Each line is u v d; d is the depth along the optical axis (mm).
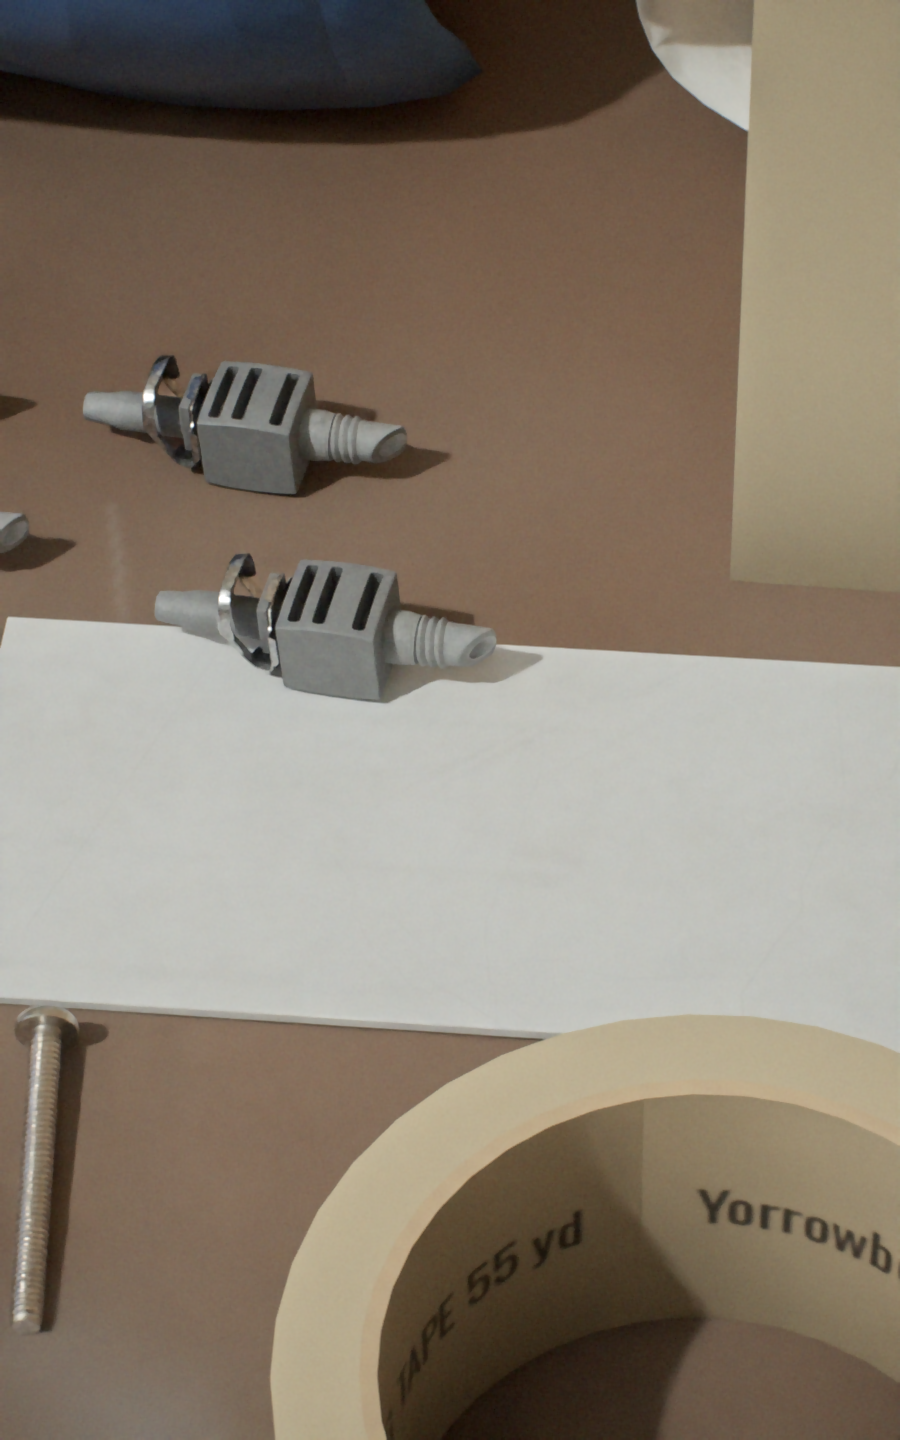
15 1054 556
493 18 700
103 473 630
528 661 598
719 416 635
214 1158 544
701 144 677
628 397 638
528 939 564
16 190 673
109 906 570
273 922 567
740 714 590
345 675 590
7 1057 556
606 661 598
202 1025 559
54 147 680
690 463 628
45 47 648
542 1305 515
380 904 569
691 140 678
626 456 629
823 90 538
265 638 593
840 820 576
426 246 662
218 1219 538
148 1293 530
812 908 566
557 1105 489
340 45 646
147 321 652
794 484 594
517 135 679
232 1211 538
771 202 554
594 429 633
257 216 668
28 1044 556
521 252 660
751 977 558
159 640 603
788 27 531
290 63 650
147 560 617
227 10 634
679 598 609
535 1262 507
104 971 563
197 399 622
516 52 694
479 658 590
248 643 602
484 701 593
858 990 556
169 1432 516
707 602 609
